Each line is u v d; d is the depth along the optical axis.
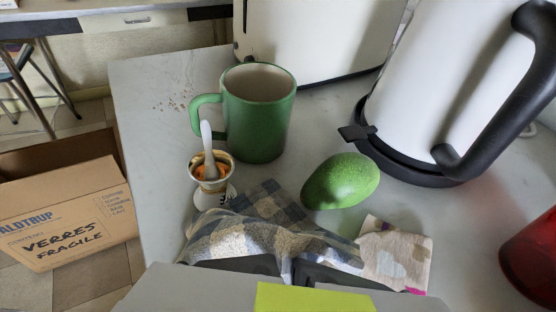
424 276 0.262
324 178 0.287
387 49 0.494
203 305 0.075
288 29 0.374
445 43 0.261
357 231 0.301
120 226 1.091
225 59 0.511
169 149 0.356
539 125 0.458
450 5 0.249
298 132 0.397
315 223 0.297
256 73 0.339
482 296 0.266
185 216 0.296
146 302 0.073
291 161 0.360
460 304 0.260
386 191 0.341
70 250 1.053
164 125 0.384
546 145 0.425
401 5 0.437
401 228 0.308
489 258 0.293
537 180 0.375
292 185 0.335
